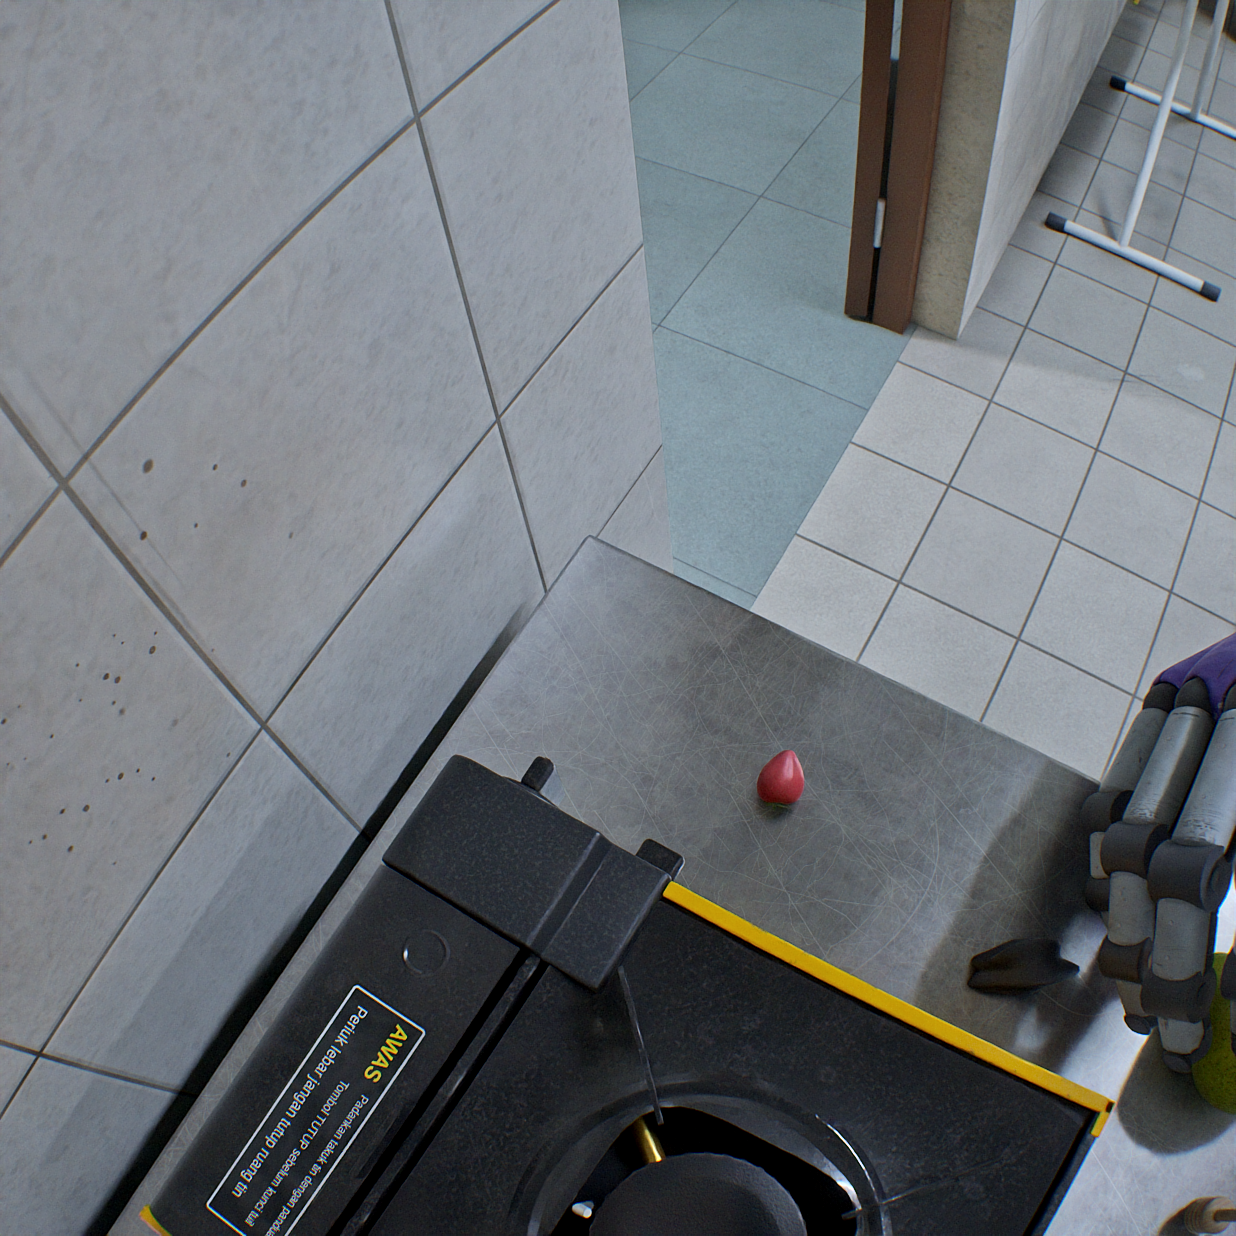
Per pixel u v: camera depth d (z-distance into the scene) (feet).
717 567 5.544
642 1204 1.311
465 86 1.410
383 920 1.524
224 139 1.089
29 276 0.945
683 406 6.050
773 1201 1.299
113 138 0.954
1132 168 6.832
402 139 1.355
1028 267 6.390
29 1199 1.519
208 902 1.735
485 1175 1.378
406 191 1.417
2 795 1.200
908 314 6.089
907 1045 1.410
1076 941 1.711
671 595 2.105
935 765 1.894
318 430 1.494
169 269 1.114
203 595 1.421
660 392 6.112
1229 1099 1.391
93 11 0.845
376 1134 1.336
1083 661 5.108
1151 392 5.856
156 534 1.288
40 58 0.823
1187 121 7.107
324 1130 1.376
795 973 1.488
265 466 1.425
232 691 1.570
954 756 1.898
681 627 2.071
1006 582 5.356
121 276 1.056
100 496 1.173
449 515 1.927
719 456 5.868
